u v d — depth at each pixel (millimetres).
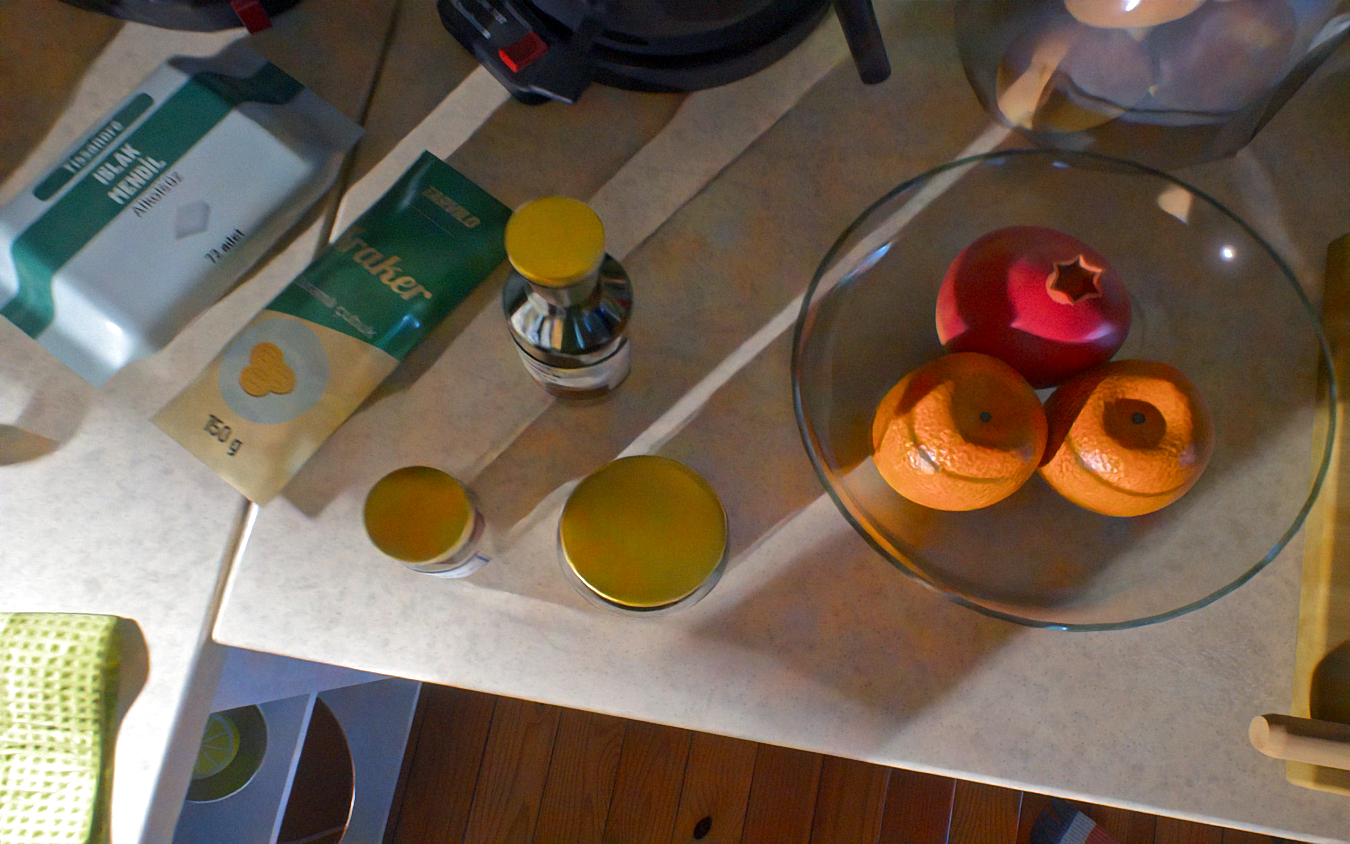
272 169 508
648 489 420
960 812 1349
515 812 1341
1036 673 509
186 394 506
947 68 577
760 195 560
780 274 550
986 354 469
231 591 511
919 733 502
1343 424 517
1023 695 506
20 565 512
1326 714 487
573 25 548
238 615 509
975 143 568
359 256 501
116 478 522
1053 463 470
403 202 520
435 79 571
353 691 1256
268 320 497
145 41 574
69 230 496
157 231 497
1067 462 462
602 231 368
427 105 568
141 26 575
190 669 504
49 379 532
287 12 579
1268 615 516
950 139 568
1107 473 450
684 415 533
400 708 1252
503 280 547
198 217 500
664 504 419
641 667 506
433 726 1362
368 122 566
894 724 502
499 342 540
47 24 575
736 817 1343
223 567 515
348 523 519
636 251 552
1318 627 497
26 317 516
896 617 513
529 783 1348
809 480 527
